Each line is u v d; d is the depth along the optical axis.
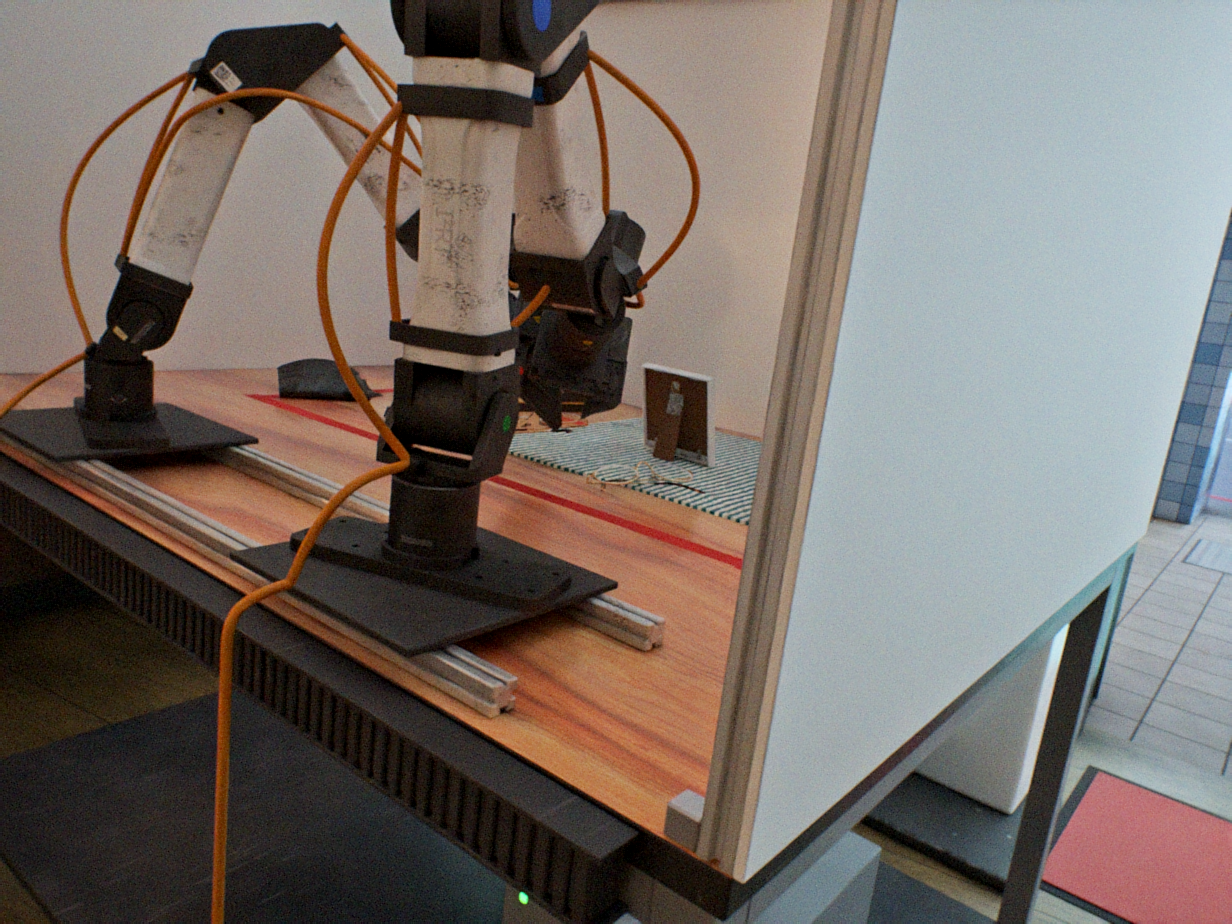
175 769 1.387
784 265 1.431
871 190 0.351
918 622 0.522
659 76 1.539
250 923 1.109
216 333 1.479
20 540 2.258
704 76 1.486
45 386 1.222
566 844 0.435
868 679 0.479
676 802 0.436
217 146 0.916
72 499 0.812
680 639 0.667
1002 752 1.898
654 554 0.847
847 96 0.348
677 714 0.557
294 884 1.182
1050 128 0.499
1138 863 1.845
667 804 0.437
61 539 0.773
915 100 0.362
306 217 1.554
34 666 2.081
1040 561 0.730
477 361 0.622
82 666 2.106
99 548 0.728
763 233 1.448
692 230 1.528
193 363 1.462
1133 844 1.908
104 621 2.335
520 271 0.782
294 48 0.906
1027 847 1.243
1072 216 0.572
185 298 0.932
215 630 0.626
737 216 1.473
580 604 0.670
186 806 1.306
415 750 0.503
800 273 0.366
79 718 1.901
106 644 2.220
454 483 0.639
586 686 0.578
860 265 0.359
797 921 1.030
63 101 1.242
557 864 0.441
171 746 1.443
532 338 0.961
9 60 1.185
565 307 0.799
